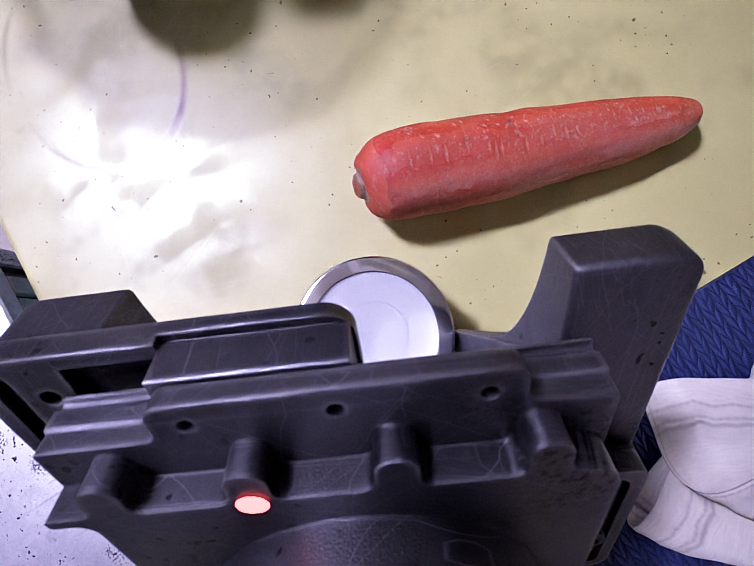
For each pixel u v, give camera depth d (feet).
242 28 0.754
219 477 0.213
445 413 0.196
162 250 0.719
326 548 0.204
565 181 0.710
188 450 0.205
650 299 0.239
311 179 0.723
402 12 0.748
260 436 0.201
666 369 0.662
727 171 0.703
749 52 0.721
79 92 0.752
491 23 0.741
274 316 0.221
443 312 0.560
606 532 0.370
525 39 0.736
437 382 0.183
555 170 0.623
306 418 0.194
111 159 0.738
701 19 0.730
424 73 0.736
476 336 0.462
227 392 0.188
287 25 0.752
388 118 0.730
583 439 0.205
